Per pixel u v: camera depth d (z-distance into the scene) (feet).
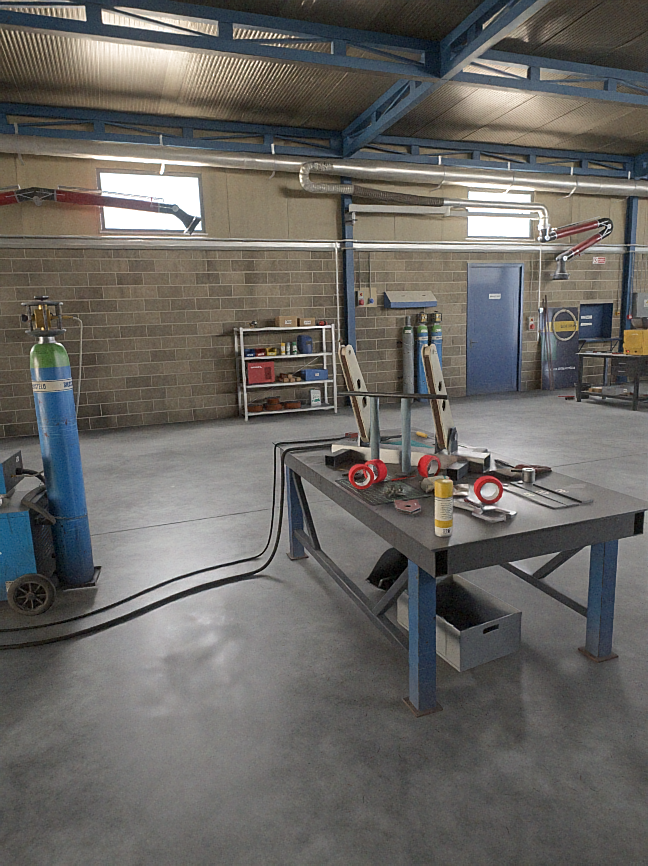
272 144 29.666
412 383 35.086
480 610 9.586
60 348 10.512
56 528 10.916
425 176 32.427
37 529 10.785
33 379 10.436
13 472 10.784
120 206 27.448
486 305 37.108
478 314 37.008
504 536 6.880
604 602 8.407
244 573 11.794
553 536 7.327
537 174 35.014
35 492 11.187
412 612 7.413
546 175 35.222
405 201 32.299
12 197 25.794
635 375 29.568
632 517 7.769
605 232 37.329
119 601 10.843
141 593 11.209
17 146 25.446
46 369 10.339
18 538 10.359
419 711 7.529
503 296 37.449
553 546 7.355
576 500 8.021
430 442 12.167
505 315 37.743
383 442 12.332
